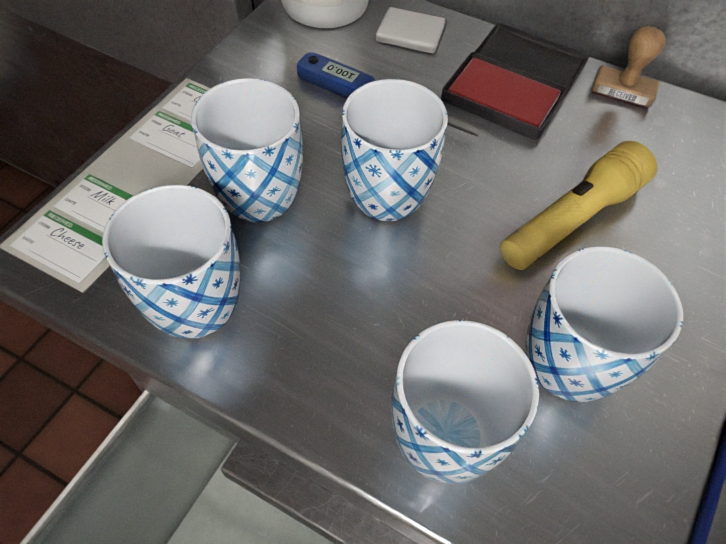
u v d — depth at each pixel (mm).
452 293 510
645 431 451
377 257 528
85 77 1181
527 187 578
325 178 576
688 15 623
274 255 525
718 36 624
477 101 622
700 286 523
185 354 472
